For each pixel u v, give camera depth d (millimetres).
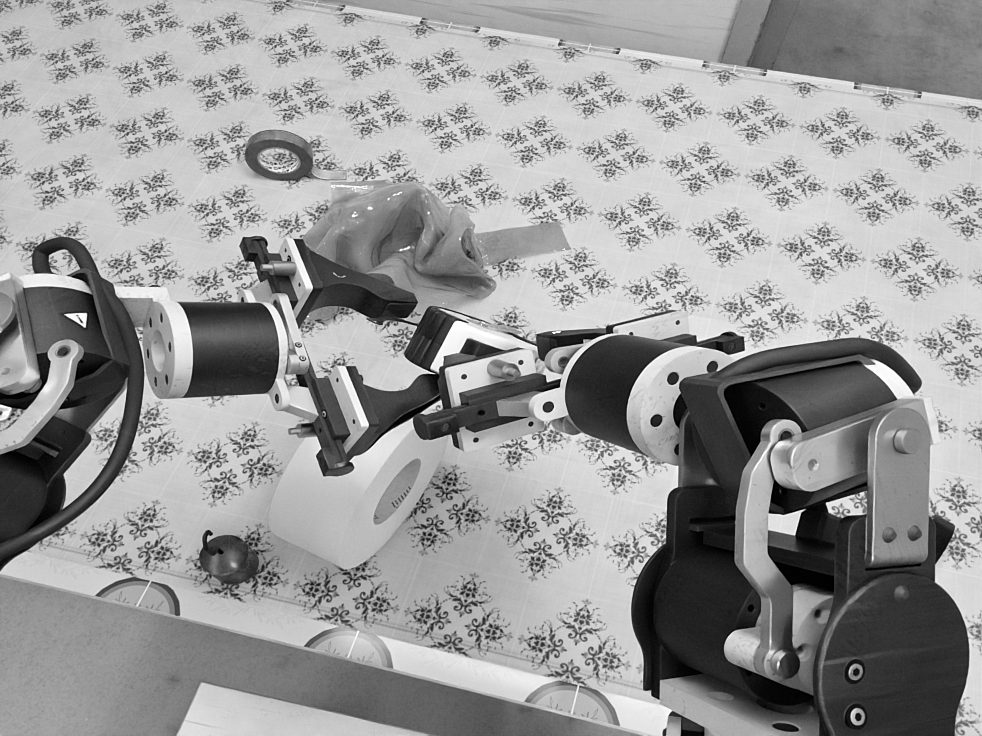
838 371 293
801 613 280
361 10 1010
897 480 265
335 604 636
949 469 695
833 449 264
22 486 391
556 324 771
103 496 682
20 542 366
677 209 845
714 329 768
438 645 620
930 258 811
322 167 875
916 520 269
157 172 870
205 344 410
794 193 856
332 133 901
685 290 792
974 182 863
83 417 429
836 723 253
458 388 376
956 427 716
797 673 276
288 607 635
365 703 1264
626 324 418
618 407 341
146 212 842
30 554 658
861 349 297
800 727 283
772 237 826
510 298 787
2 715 1257
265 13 1005
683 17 1135
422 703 1264
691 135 900
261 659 1297
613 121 911
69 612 1336
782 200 851
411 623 629
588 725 1248
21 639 1314
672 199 852
